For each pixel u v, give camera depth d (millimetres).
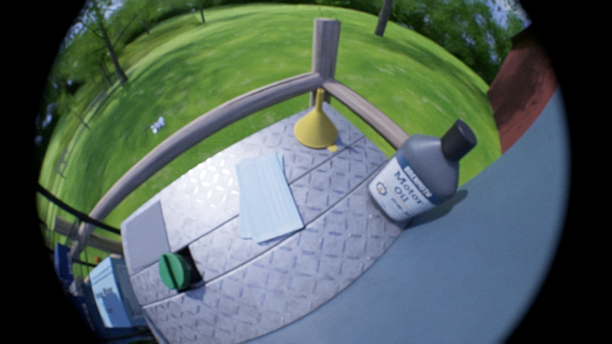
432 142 144
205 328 143
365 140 381
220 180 317
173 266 178
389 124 445
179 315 144
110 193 260
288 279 221
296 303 197
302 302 198
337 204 296
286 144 370
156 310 129
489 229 58
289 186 315
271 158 333
